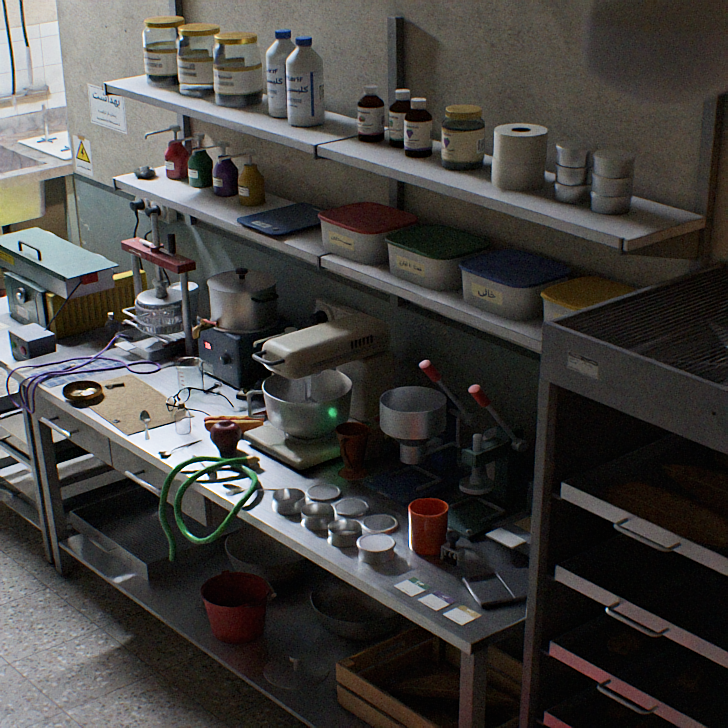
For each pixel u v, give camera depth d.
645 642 3.014
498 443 3.356
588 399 2.791
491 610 3.066
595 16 0.859
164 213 4.467
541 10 3.084
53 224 6.866
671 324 2.863
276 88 3.614
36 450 4.462
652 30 0.832
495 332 3.173
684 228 2.886
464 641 2.968
